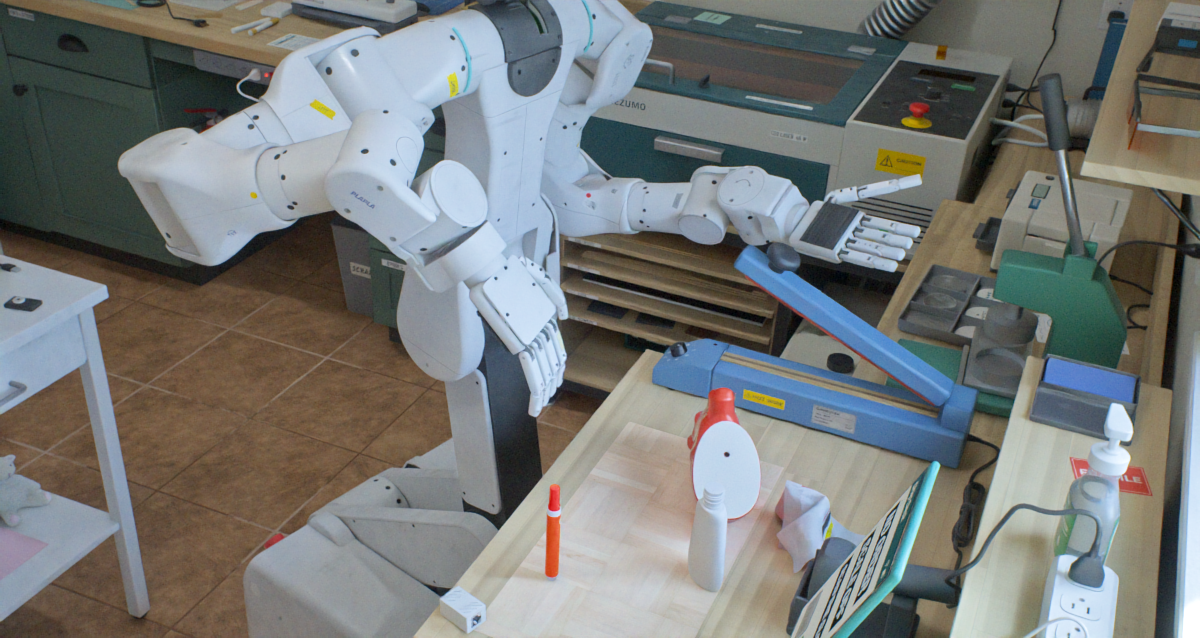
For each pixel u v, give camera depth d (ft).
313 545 7.223
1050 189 7.461
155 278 12.387
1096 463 3.824
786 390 5.458
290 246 13.133
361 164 3.854
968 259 7.441
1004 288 5.768
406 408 10.623
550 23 5.319
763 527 4.914
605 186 6.204
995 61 9.611
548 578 4.567
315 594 6.878
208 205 4.176
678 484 5.120
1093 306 5.666
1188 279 6.703
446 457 8.009
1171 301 7.270
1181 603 3.533
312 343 11.466
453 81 4.970
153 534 9.096
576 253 10.122
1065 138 5.403
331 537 7.243
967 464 5.355
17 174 12.264
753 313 9.456
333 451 10.042
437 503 7.537
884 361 5.258
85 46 11.073
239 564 8.857
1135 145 5.129
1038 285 5.705
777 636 4.400
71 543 7.739
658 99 8.895
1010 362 6.112
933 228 7.799
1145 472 4.492
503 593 4.513
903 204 8.489
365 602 6.837
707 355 5.671
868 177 8.506
